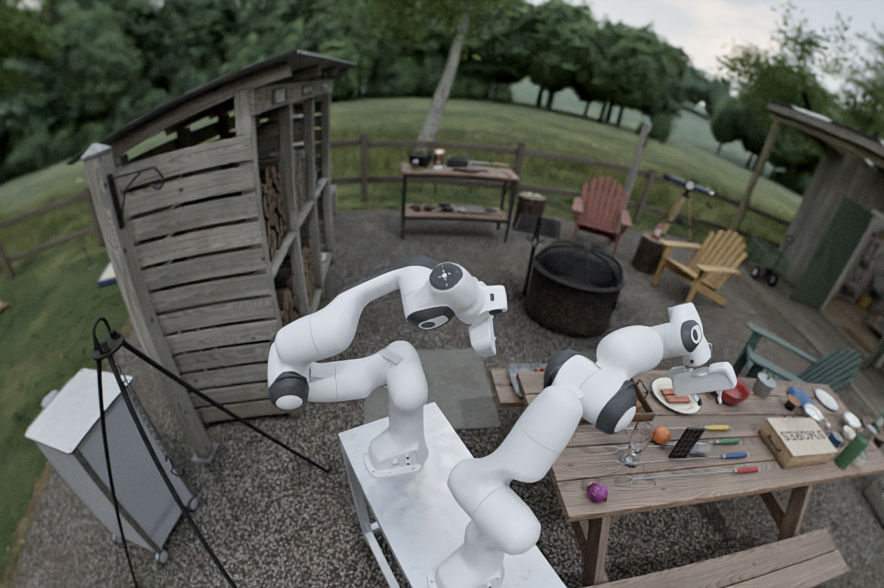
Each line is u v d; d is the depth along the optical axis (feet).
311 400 3.350
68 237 10.792
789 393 7.249
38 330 7.952
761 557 5.992
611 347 2.675
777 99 22.745
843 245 16.256
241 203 4.283
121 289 3.793
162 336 4.811
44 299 9.069
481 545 3.071
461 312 2.966
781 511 6.932
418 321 2.839
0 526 4.373
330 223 10.937
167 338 5.354
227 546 5.866
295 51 2.777
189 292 4.953
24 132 33.674
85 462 3.429
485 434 8.451
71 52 29.286
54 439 3.157
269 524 6.292
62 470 3.668
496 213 14.511
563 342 11.127
